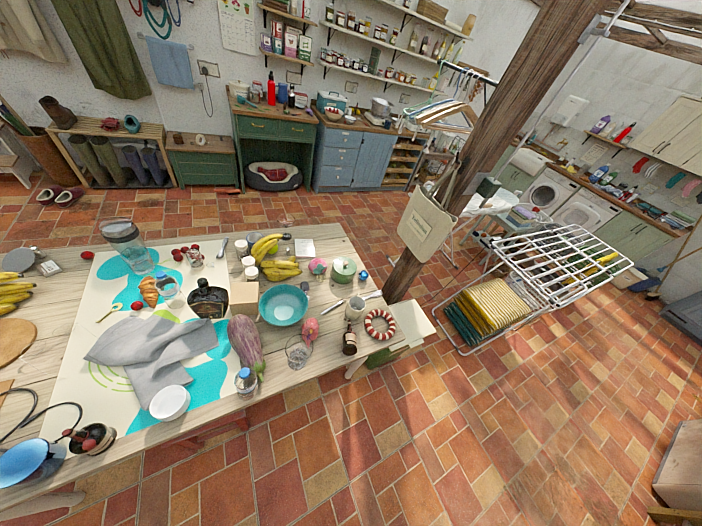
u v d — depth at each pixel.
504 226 2.572
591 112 3.761
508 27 3.066
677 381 2.395
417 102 3.294
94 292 0.867
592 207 3.509
